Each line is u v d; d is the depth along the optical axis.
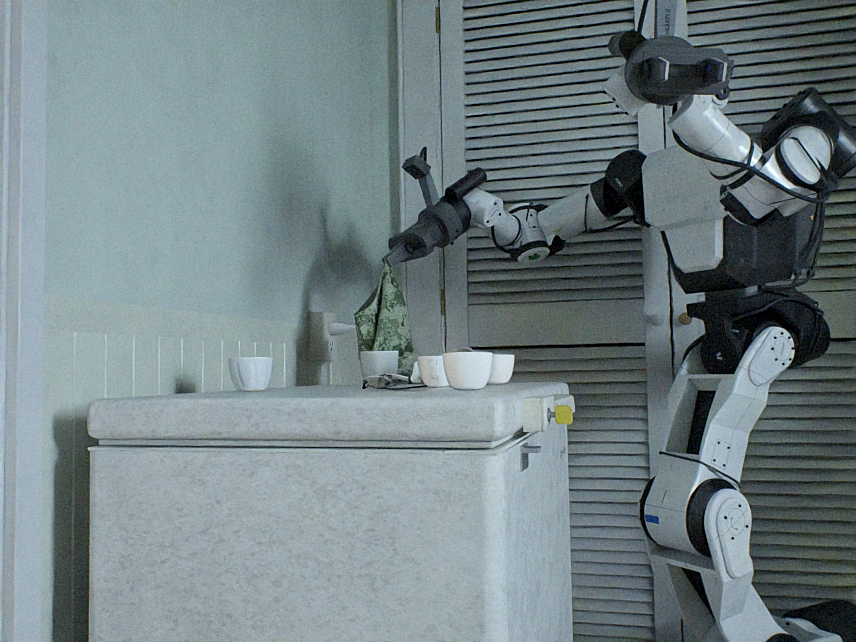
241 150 1.488
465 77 2.161
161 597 0.912
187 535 0.907
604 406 2.027
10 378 0.919
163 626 0.909
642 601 1.977
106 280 1.102
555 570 1.244
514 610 0.870
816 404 1.884
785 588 1.890
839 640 1.561
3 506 0.912
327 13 1.926
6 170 0.932
